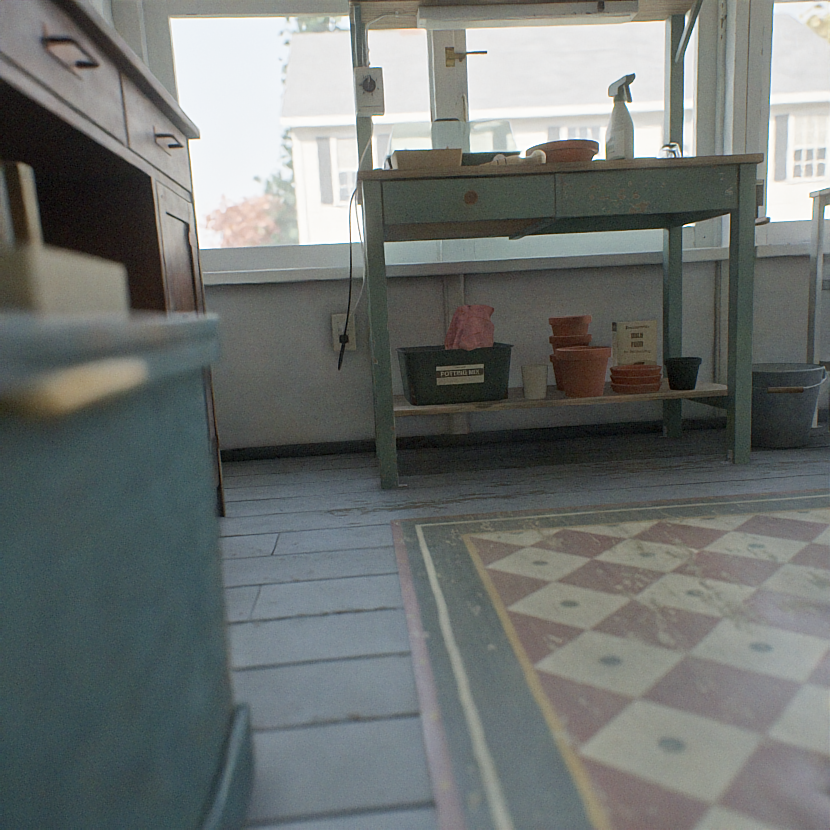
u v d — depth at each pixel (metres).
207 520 0.635
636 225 2.224
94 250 1.260
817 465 1.858
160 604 0.482
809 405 2.063
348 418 2.324
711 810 0.640
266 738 0.783
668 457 2.033
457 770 0.708
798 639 0.940
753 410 2.102
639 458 2.041
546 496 1.691
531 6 1.975
